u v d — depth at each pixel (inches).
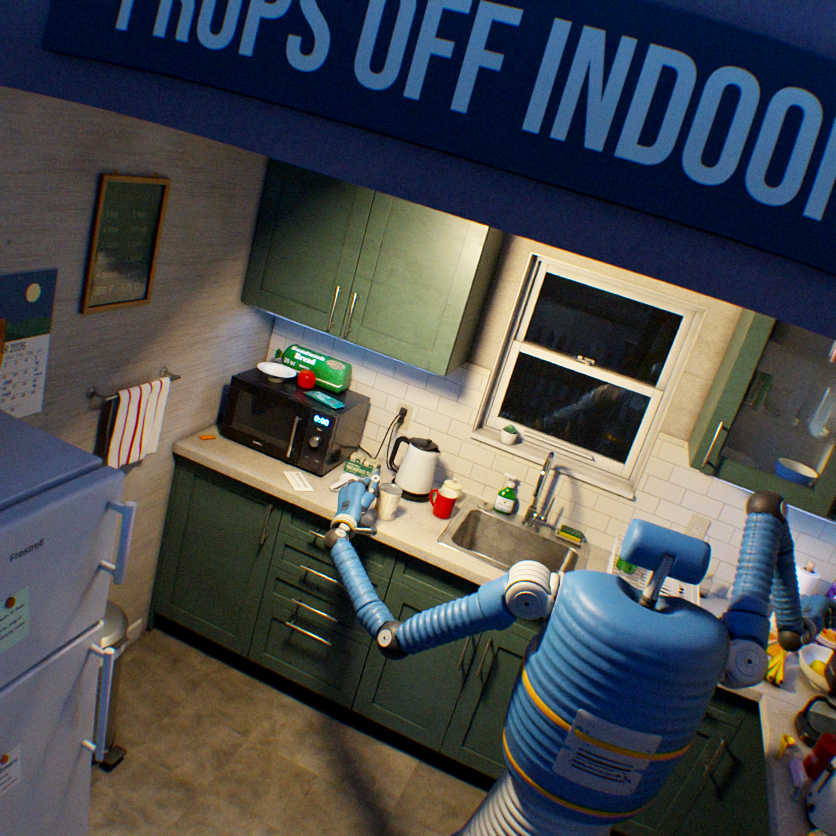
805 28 20.46
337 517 97.37
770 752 81.29
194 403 114.50
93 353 88.47
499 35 22.67
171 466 114.71
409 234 105.91
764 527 79.63
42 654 57.52
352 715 118.62
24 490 53.47
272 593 115.23
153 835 89.03
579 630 70.23
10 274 71.66
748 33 20.45
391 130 24.40
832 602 90.56
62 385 85.22
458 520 114.77
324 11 24.18
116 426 92.85
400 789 108.93
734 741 97.05
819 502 96.29
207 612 120.59
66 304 81.20
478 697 107.81
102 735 66.52
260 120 26.50
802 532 110.01
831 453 94.64
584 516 120.15
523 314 120.78
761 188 21.35
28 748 59.07
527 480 121.80
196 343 109.06
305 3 24.29
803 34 20.53
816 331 22.39
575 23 21.91
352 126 25.50
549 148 22.98
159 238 91.47
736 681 72.73
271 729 112.92
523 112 22.98
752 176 21.35
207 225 101.19
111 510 60.44
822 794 70.17
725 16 21.13
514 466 121.96
